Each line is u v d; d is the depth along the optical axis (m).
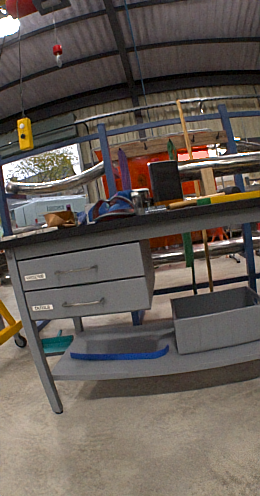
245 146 1.809
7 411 1.095
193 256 1.768
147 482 0.628
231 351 1.030
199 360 1.023
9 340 2.073
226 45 4.823
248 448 0.672
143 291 0.943
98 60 5.237
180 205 1.005
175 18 4.159
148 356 1.117
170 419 0.945
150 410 1.030
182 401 1.050
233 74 5.703
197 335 1.067
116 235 0.932
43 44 4.501
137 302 0.951
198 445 0.759
